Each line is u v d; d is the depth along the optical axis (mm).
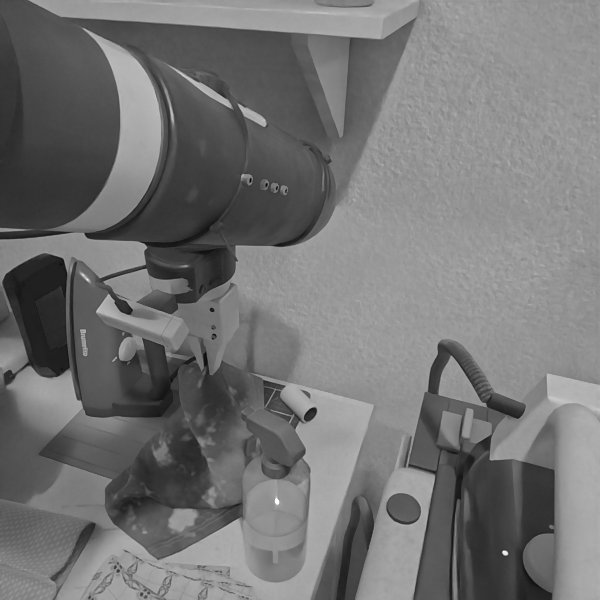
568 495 306
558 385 384
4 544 672
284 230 402
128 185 237
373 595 404
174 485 768
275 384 975
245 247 930
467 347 883
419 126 734
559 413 361
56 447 851
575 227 733
